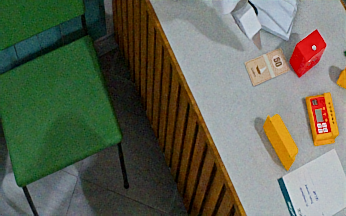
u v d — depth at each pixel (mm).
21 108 2001
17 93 2022
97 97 2034
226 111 1560
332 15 1701
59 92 2033
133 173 2444
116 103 2561
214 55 1623
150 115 2340
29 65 2067
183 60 1612
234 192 1477
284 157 1482
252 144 1528
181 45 1629
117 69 2625
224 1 1369
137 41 2100
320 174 1504
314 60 1586
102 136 1980
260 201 1470
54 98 2023
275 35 1660
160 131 2249
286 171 1504
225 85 1590
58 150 1951
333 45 1660
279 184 1488
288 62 1629
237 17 1464
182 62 1609
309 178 1498
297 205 1468
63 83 2047
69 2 1944
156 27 1662
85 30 2144
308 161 1518
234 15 1491
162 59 1847
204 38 1642
